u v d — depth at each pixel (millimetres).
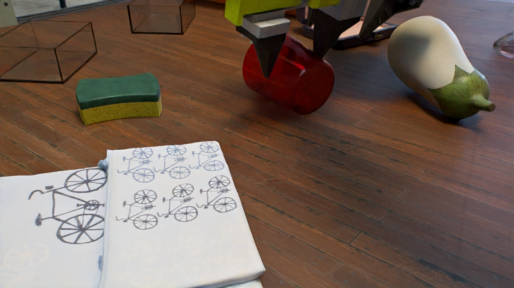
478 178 428
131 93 529
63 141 494
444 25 565
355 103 566
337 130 508
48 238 353
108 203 377
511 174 433
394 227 371
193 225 351
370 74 643
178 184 400
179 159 429
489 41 742
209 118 537
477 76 499
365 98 577
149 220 360
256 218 382
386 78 629
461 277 327
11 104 571
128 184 396
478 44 733
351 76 638
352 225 373
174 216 362
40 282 312
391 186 418
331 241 358
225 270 308
